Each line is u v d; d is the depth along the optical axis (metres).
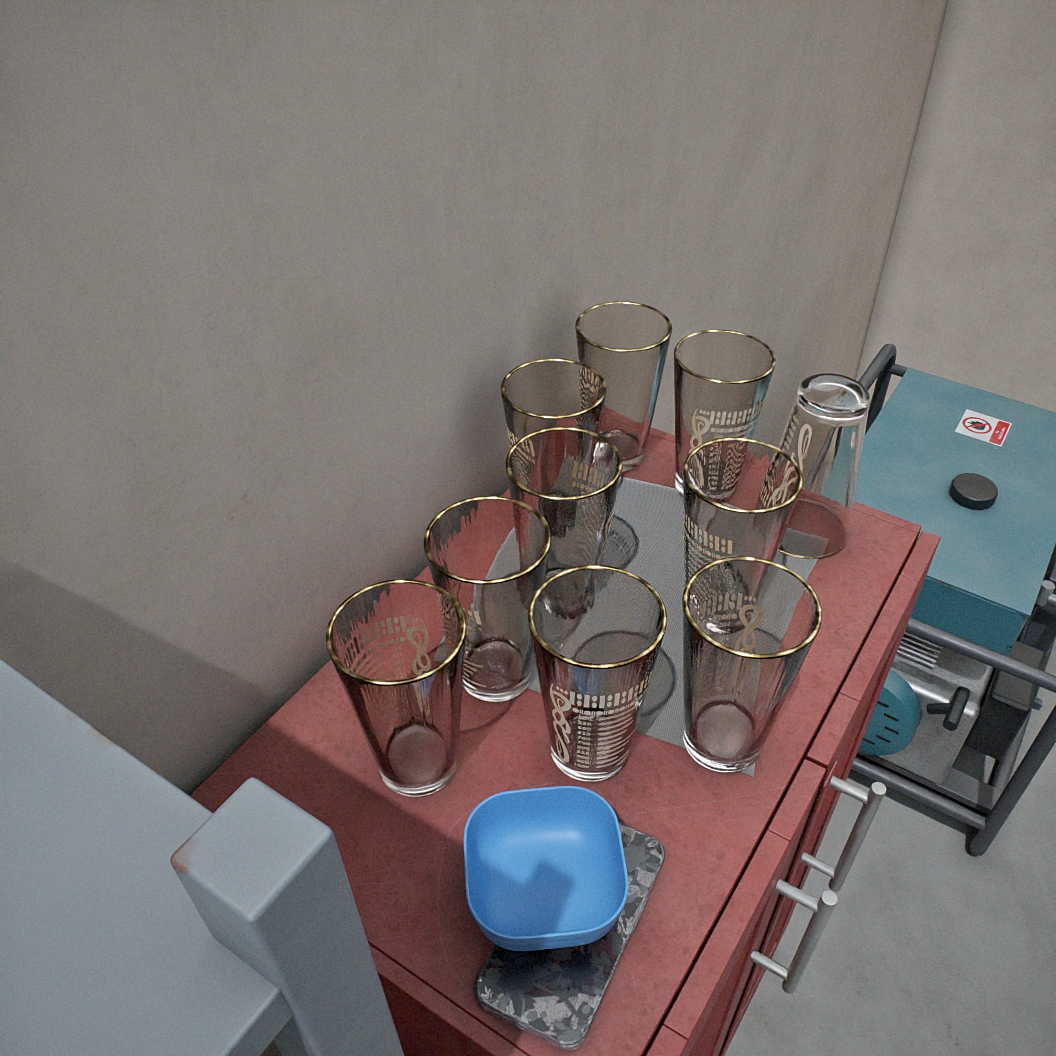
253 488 0.634
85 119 0.437
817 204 1.503
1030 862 1.576
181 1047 0.220
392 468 0.765
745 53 1.048
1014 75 1.763
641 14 0.827
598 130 0.840
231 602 0.658
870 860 1.588
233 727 0.713
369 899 0.621
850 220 1.721
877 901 1.534
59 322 0.466
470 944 0.598
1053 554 1.668
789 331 1.642
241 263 0.552
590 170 0.855
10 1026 0.224
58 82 0.419
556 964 0.577
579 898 0.601
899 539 0.867
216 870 0.212
